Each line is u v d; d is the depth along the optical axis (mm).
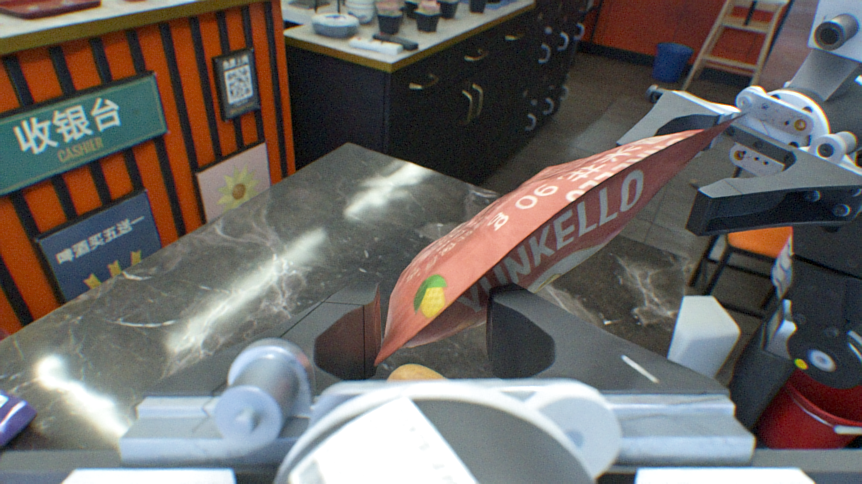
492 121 2489
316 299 896
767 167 331
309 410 105
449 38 1797
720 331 1654
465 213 1149
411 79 1692
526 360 153
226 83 1429
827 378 455
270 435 93
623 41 4774
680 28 4500
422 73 1741
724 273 2350
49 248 1168
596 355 125
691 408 104
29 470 98
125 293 874
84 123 1137
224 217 1069
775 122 317
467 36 1911
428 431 68
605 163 183
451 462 62
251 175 1639
